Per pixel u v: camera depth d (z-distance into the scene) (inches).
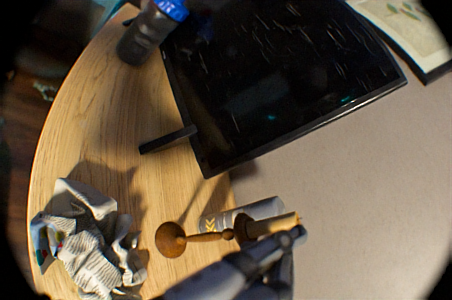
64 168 4.91
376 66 4.92
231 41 8.28
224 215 9.66
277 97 7.50
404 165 7.90
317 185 12.00
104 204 4.99
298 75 6.87
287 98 7.28
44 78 19.71
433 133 6.30
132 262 5.68
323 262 10.07
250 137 8.39
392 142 8.78
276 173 14.30
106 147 7.33
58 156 4.77
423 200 6.29
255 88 7.98
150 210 8.24
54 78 22.51
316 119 6.77
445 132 5.43
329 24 5.61
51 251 2.71
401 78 4.35
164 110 12.55
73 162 5.42
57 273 2.71
